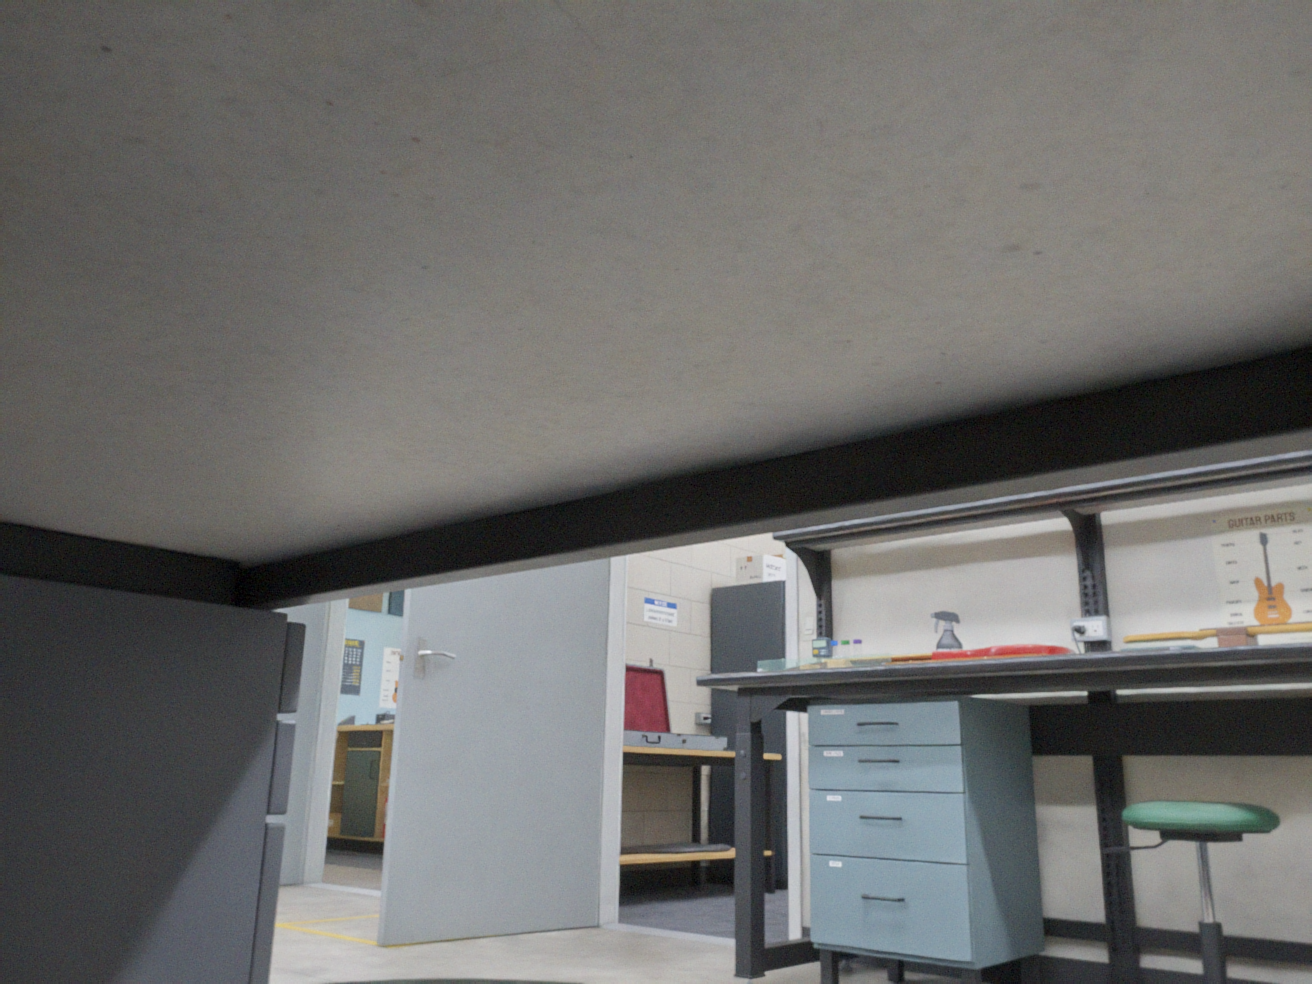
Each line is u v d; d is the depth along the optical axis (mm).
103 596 797
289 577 852
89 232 353
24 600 757
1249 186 311
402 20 250
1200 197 317
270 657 890
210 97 280
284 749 889
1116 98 273
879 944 2963
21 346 449
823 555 4015
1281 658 2376
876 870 3013
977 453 490
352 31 254
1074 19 245
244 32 255
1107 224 334
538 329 421
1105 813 3188
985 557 3660
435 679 4105
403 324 419
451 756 4094
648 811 6148
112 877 772
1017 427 480
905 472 512
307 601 859
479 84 273
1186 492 3043
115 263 374
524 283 382
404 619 4091
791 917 3840
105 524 774
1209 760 3090
